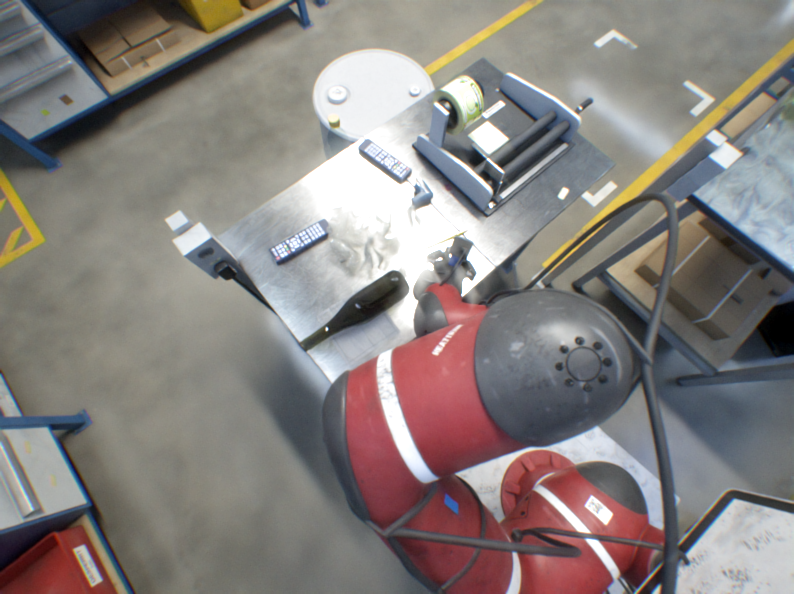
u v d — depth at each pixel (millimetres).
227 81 2291
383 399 235
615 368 204
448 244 998
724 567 368
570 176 1077
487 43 2431
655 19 2530
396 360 252
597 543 438
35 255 1887
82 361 1714
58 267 1867
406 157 1091
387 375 245
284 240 972
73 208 1980
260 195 2023
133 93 2248
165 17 2221
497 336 223
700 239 1622
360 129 1271
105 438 1607
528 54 2404
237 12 2198
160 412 1646
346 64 1370
